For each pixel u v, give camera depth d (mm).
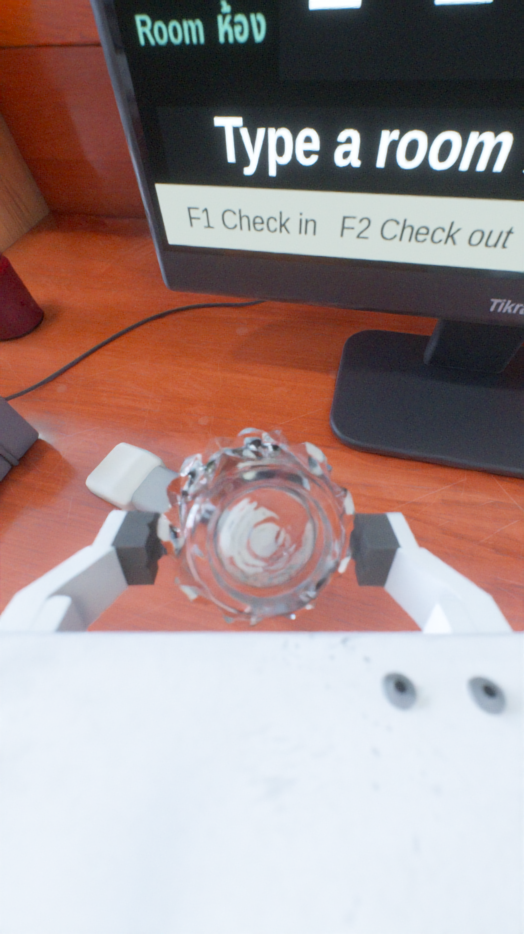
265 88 169
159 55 169
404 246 207
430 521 255
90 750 52
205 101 178
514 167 169
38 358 373
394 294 231
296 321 383
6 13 381
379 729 55
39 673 61
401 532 104
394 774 51
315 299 247
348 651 65
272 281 244
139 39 166
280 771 51
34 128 467
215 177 202
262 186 201
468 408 293
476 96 155
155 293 425
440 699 59
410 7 140
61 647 65
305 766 51
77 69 406
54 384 351
